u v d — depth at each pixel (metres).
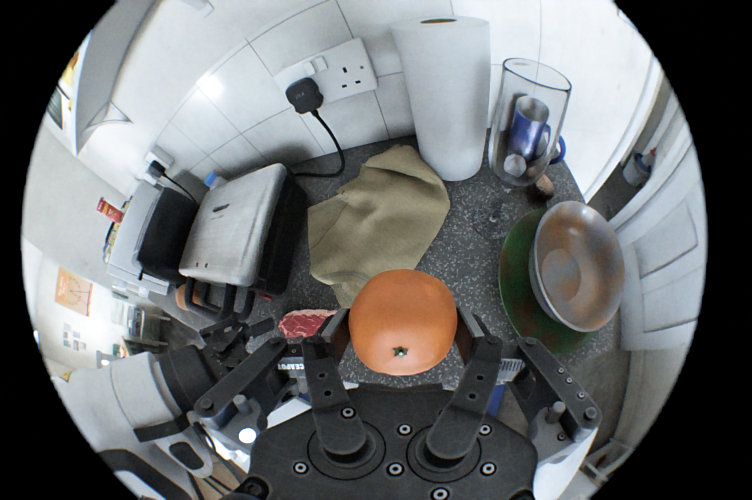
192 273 0.282
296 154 0.430
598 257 0.144
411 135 0.370
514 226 0.221
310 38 0.195
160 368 0.090
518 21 0.113
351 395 0.056
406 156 0.294
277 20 0.157
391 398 0.054
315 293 0.300
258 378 0.062
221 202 0.324
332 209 0.353
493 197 0.266
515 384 0.060
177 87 0.214
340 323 0.108
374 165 0.323
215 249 0.271
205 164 0.433
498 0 0.095
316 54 0.201
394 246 0.262
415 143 0.359
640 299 0.339
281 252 0.298
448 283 0.244
